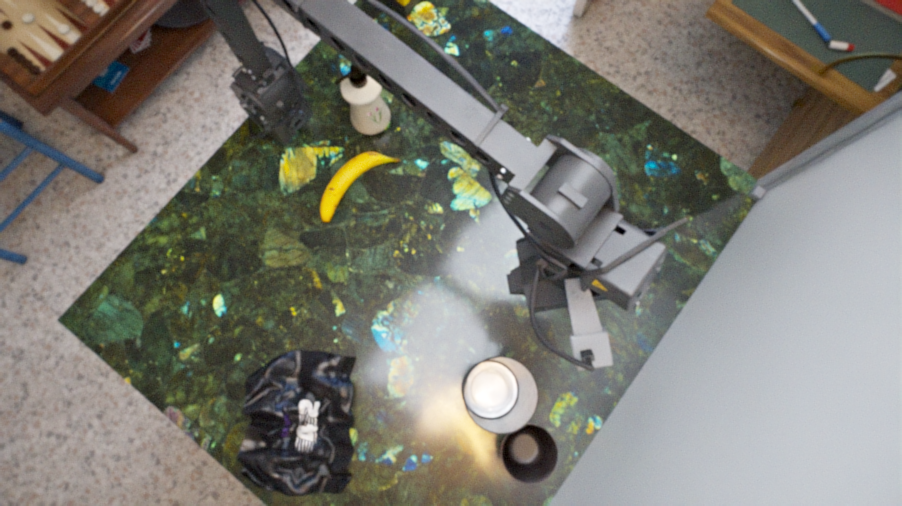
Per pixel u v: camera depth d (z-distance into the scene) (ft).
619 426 2.669
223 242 3.131
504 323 3.029
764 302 2.154
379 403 2.935
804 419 1.445
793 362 1.678
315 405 2.883
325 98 3.330
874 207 1.889
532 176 1.457
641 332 3.019
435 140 3.270
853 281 1.688
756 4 3.830
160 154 6.050
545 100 3.328
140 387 2.953
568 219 1.409
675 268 3.098
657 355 2.887
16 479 5.310
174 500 5.267
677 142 3.267
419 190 3.200
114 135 5.623
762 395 1.707
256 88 2.648
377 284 3.077
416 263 3.104
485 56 3.394
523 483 2.627
